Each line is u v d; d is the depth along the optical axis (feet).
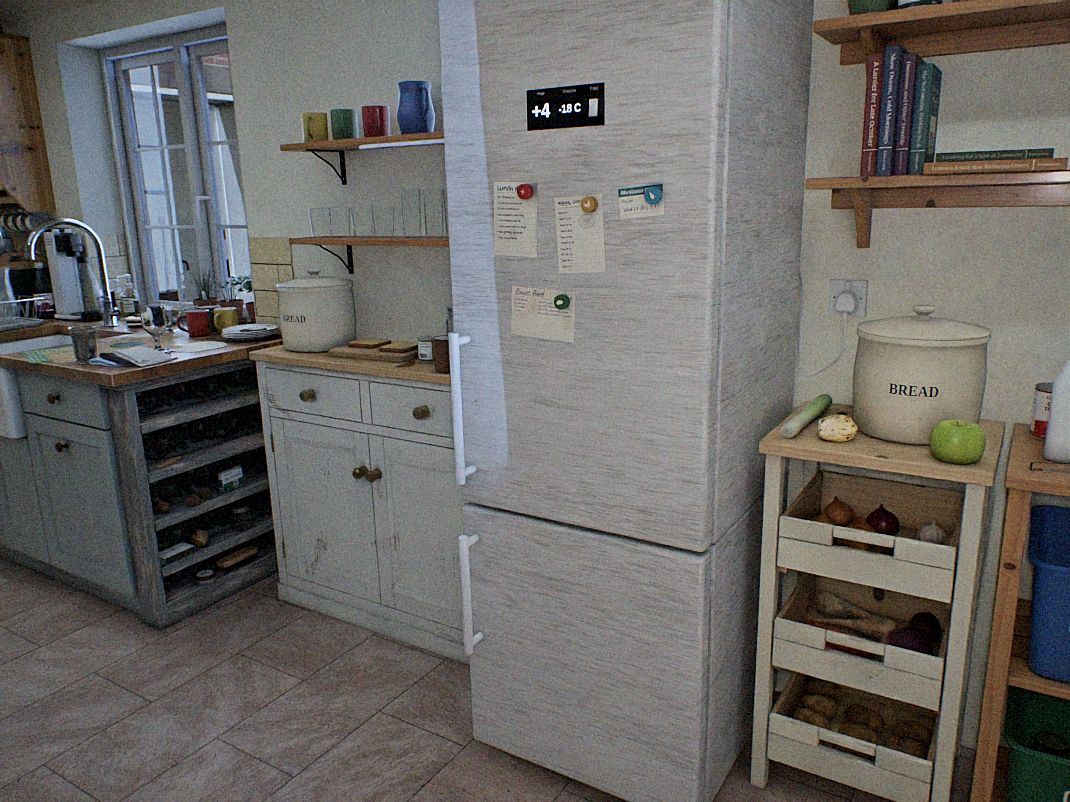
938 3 5.227
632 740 5.807
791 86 5.704
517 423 5.739
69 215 11.972
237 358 9.129
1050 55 5.377
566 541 5.735
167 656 8.292
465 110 5.403
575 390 5.421
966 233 5.862
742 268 5.213
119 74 11.782
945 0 5.622
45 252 12.508
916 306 5.540
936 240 5.975
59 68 11.312
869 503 6.442
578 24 4.848
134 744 6.942
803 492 6.144
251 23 9.173
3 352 10.860
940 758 5.458
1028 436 5.557
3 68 11.318
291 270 9.671
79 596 9.618
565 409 5.496
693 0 4.461
